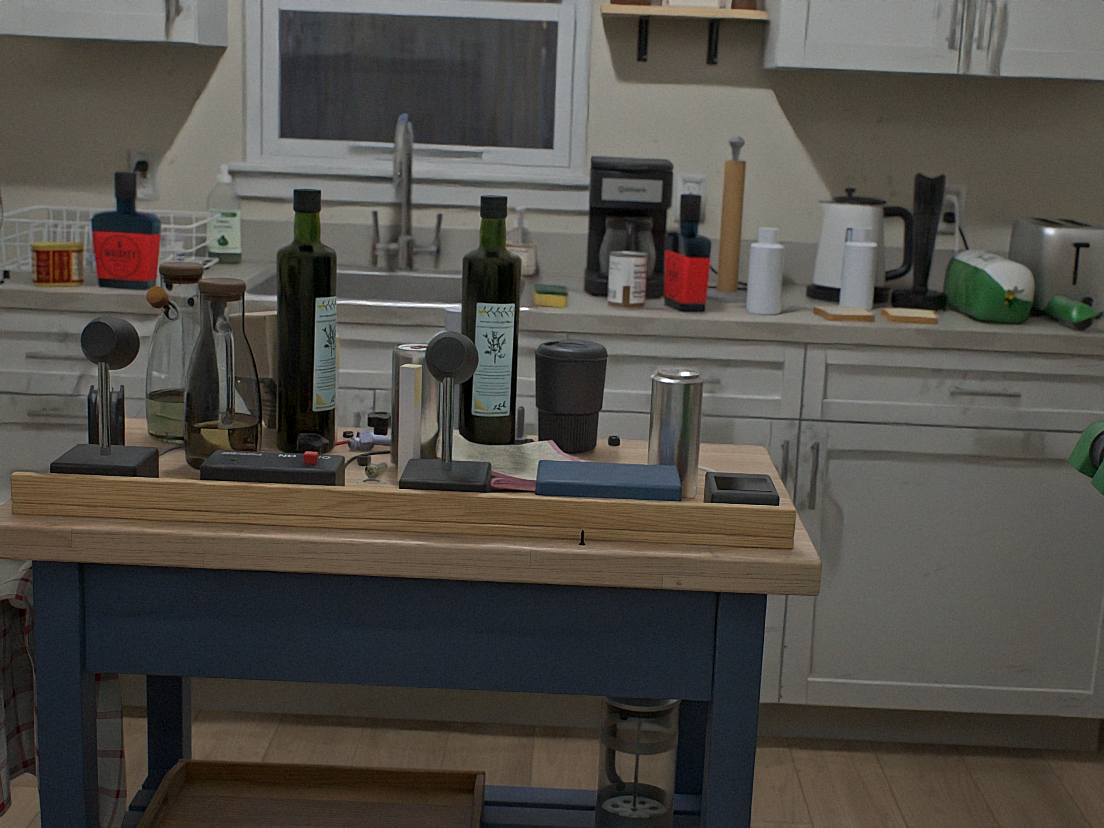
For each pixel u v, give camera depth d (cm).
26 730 179.9
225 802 194.1
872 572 313.2
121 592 158.8
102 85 356.0
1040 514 309.9
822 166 356.2
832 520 311.1
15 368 308.1
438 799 197.3
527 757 314.7
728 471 186.9
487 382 184.8
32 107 357.4
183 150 358.7
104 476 157.2
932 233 323.0
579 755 316.7
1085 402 304.8
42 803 162.5
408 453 175.0
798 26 319.7
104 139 358.6
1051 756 325.5
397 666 159.9
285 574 158.0
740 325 301.6
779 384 305.4
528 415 307.1
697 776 203.4
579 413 191.0
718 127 354.9
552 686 160.0
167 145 358.6
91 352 157.7
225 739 317.3
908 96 352.4
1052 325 312.2
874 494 309.7
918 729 328.9
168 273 185.4
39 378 307.7
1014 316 309.7
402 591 158.1
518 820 194.5
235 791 197.2
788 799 300.9
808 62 321.2
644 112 354.5
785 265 358.4
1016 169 355.4
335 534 155.0
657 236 339.0
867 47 320.3
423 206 360.3
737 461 192.1
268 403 193.2
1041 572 312.5
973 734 328.9
